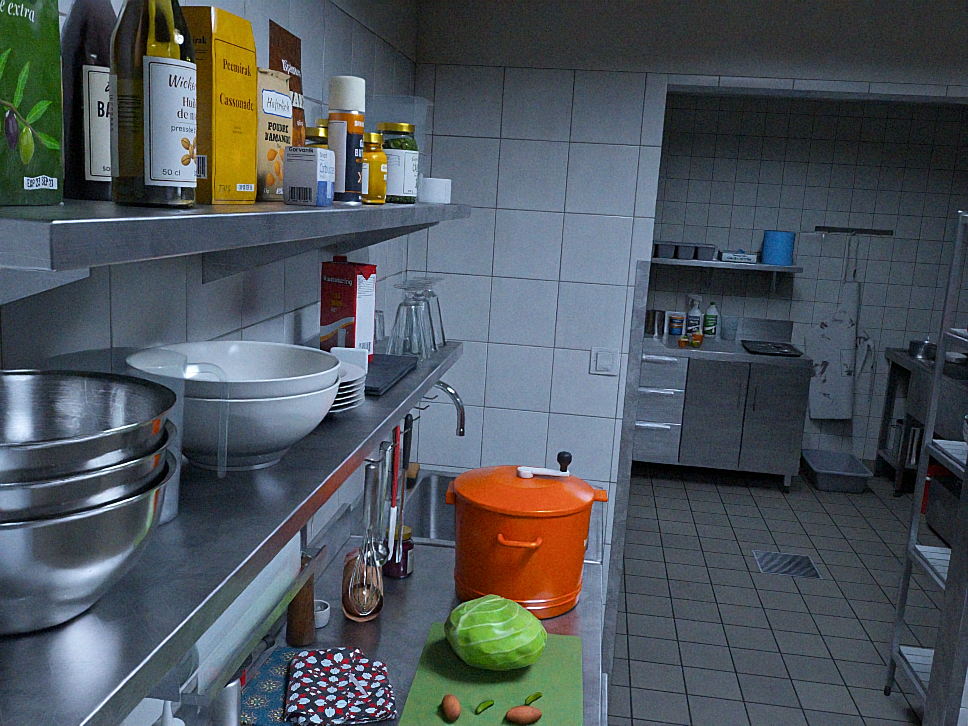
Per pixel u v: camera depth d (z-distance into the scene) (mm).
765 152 5985
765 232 5904
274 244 1309
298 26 1647
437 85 2636
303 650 1688
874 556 4754
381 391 1522
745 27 2492
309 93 1737
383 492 1652
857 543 4927
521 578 1841
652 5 2515
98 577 663
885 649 3740
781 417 5593
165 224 628
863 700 3337
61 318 992
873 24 2446
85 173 824
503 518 1818
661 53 2534
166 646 685
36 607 642
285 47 1342
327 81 1840
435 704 1519
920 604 4196
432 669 1629
